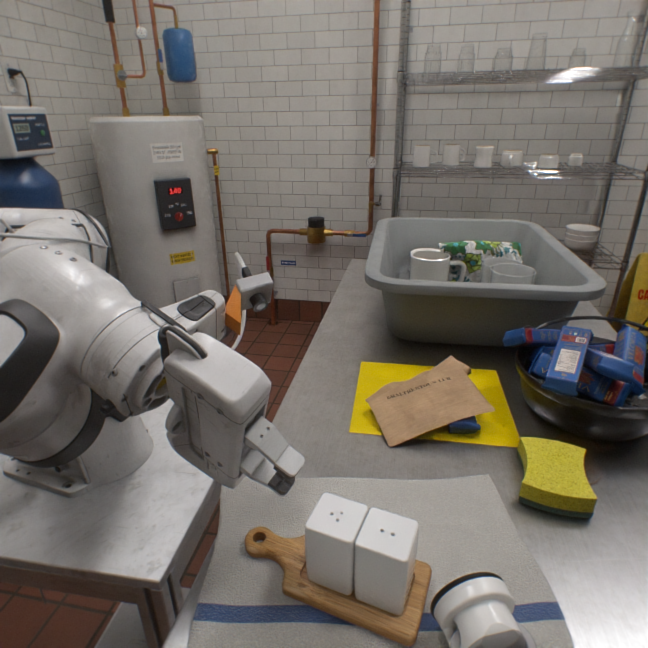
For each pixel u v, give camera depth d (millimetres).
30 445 399
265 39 2450
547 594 395
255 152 2698
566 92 2286
